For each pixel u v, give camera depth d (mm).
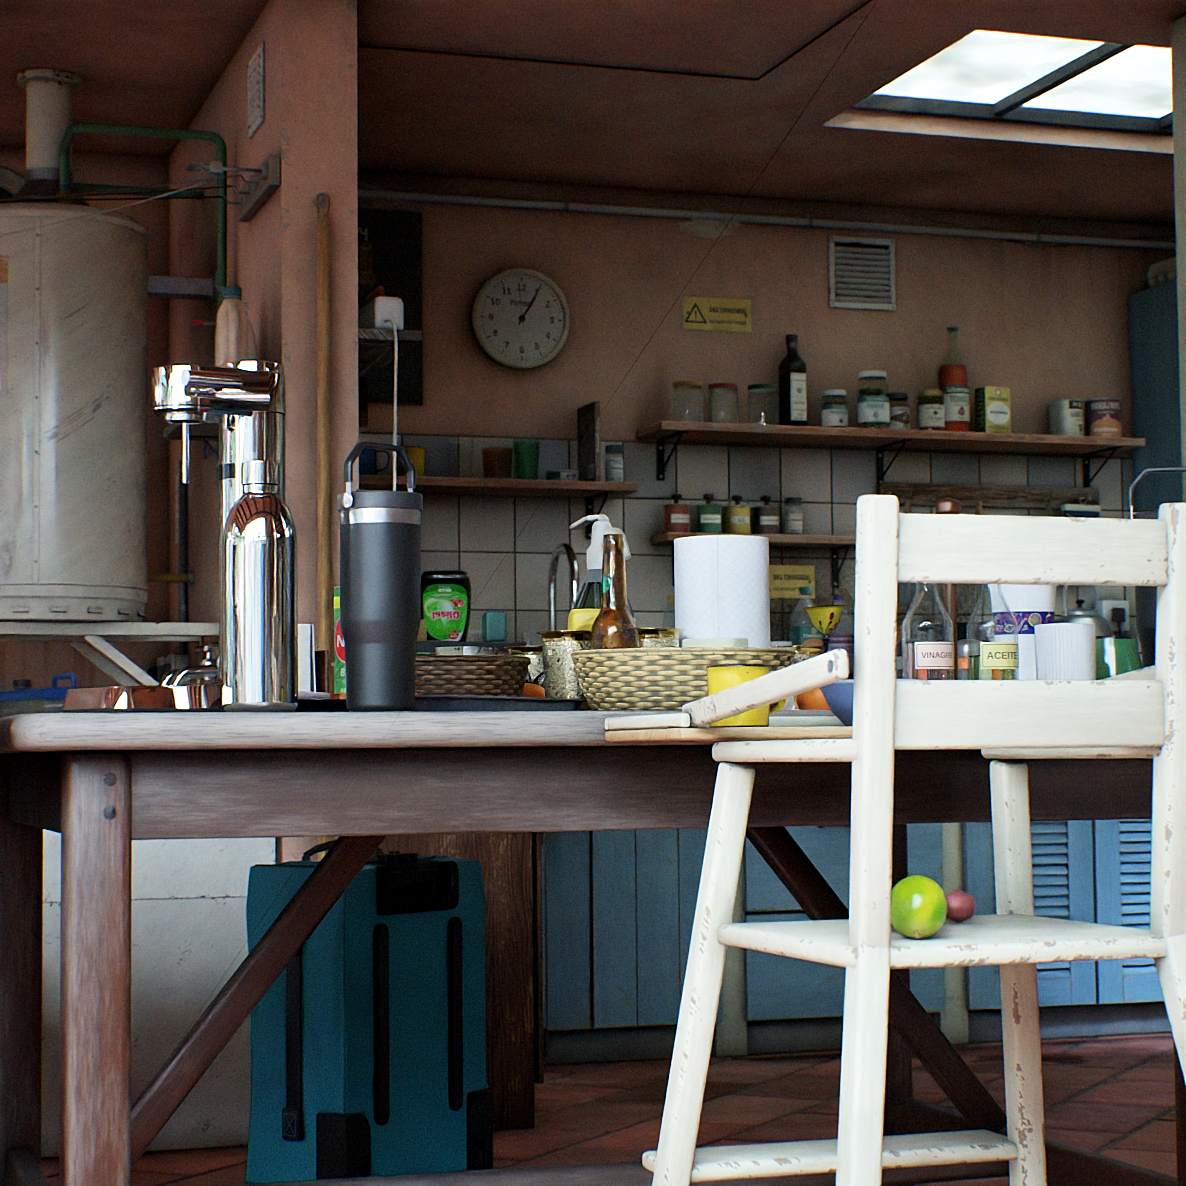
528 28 5006
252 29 4978
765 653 2818
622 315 6417
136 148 5961
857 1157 2031
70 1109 2482
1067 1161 3231
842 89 5491
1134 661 3071
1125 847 6130
